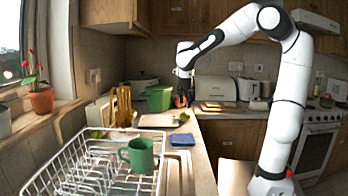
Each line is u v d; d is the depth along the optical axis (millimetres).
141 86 1332
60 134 654
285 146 518
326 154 1211
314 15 1045
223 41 599
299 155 1206
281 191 528
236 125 1170
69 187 413
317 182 1406
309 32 1384
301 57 407
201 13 1222
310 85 1651
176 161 615
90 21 757
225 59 1616
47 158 552
